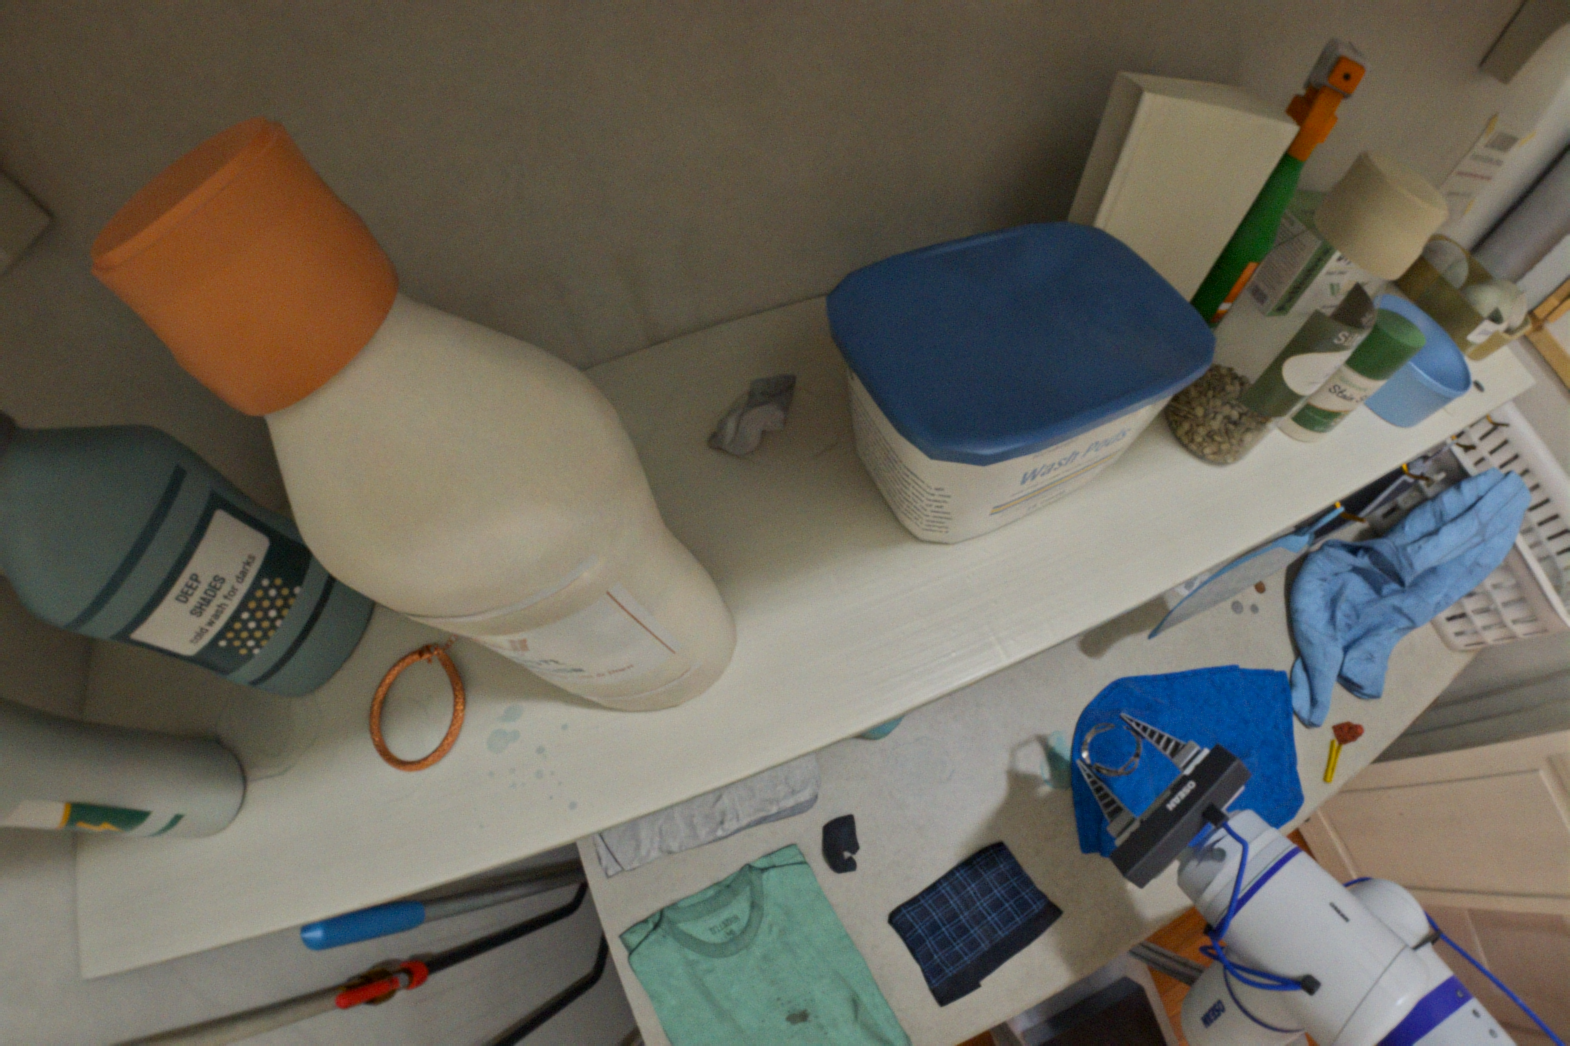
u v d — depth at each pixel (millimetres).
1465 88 336
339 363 71
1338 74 190
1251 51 280
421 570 100
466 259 242
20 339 114
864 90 253
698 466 317
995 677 752
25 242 85
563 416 112
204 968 244
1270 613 809
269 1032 269
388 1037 384
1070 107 299
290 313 59
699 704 263
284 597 207
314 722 242
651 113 222
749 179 279
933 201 341
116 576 125
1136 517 317
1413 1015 295
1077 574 300
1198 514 320
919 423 205
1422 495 757
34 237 89
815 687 270
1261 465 340
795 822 667
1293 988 281
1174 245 302
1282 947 303
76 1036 131
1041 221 389
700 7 185
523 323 295
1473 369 424
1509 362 443
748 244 319
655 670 207
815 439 327
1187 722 699
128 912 177
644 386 340
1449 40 280
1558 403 661
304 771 230
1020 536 307
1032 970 602
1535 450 711
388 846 222
